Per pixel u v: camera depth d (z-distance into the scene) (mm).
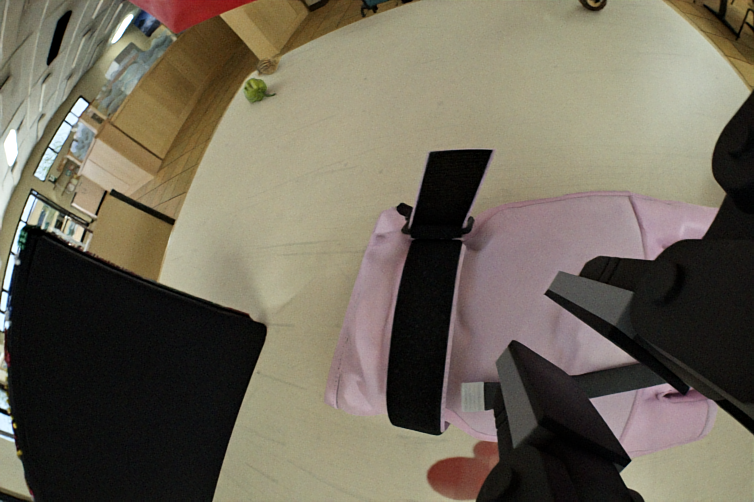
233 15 2022
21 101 1202
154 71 2559
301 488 147
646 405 73
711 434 67
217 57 3535
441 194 120
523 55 213
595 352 84
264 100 369
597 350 84
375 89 266
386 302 133
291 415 171
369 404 132
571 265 98
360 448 146
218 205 303
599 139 159
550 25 218
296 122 299
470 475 119
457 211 123
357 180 224
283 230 237
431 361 110
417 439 138
